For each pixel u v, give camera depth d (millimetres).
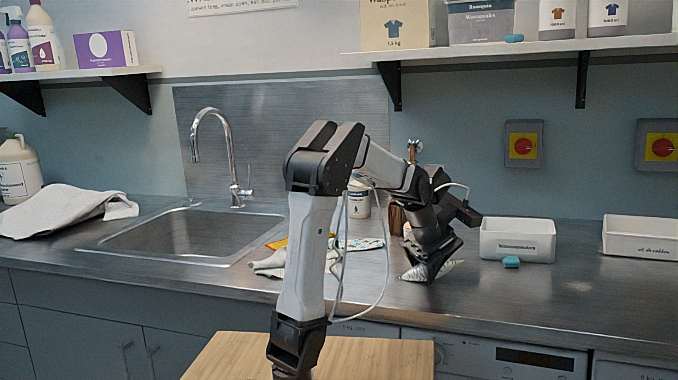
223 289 1169
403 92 1542
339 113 1634
